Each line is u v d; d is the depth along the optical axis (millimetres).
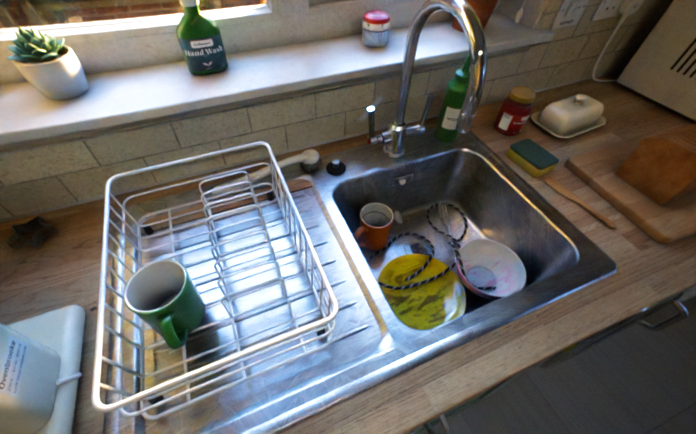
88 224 654
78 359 471
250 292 543
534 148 789
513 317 544
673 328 1496
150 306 492
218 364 375
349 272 601
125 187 706
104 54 645
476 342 520
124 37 638
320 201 707
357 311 553
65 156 616
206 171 756
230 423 442
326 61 714
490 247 787
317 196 717
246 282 583
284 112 731
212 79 654
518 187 744
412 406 461
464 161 851
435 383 480
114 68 667
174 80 649
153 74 662
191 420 449
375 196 822
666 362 1402
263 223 565
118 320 528
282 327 533
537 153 776
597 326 542
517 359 505
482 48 468
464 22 473
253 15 696
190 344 513
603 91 1030
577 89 1036
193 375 368
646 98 1005
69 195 671
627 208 687
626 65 1116
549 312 555
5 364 366
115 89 622
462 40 800
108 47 640
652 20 1005
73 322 492
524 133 881
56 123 549
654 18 1002
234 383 454
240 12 702
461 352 509
